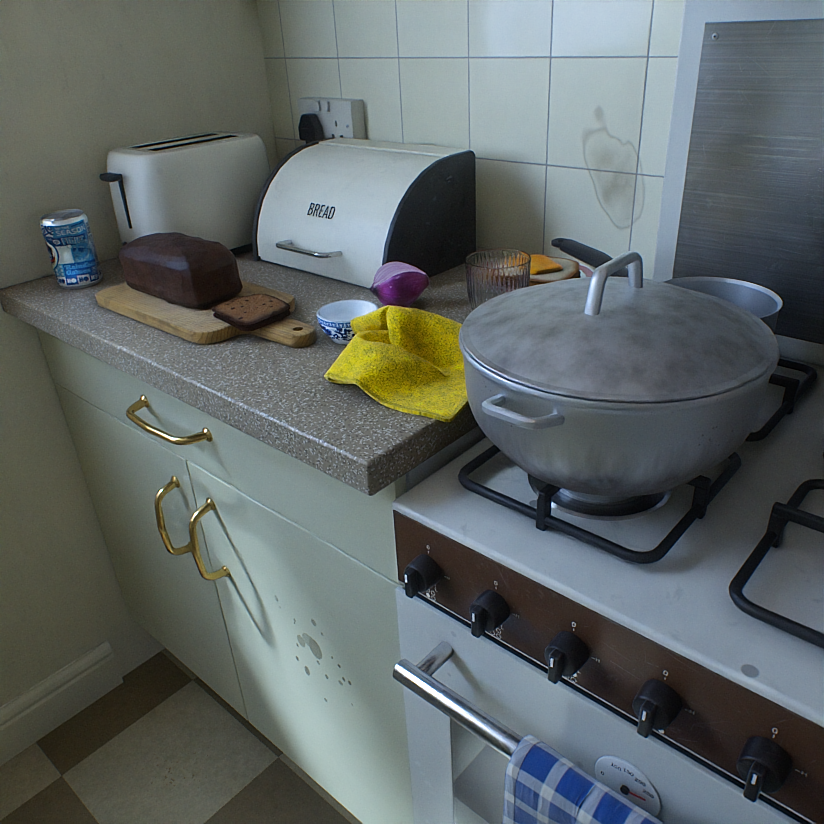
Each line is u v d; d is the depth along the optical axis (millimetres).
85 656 1536
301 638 1022
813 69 801
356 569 849
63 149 1213
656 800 611
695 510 650
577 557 627
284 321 957
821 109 811
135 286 1075
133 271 1060
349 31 1274
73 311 1083
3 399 1259
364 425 741
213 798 1365
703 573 603
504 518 680
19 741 1464
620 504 684
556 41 1033
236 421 817
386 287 985
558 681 646
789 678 507
